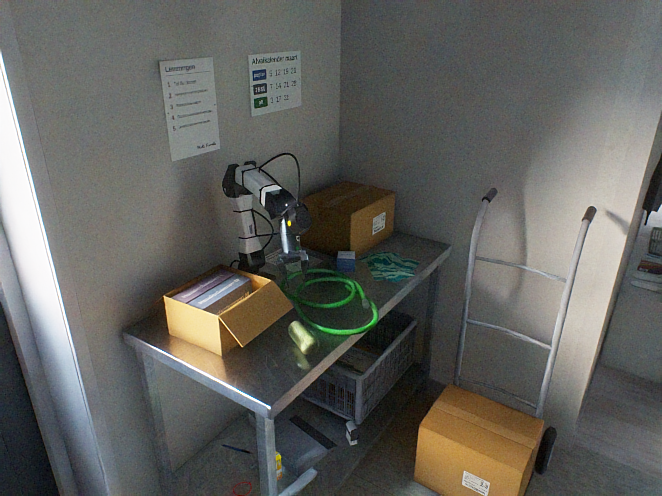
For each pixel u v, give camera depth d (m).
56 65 1.244
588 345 2.055
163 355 1.494
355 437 2.019
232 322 1.430
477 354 2.364
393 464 2.197
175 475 1.891
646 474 2.165
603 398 2.590
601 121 1.755
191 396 1.952
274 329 1.599
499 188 2.035
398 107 2.156
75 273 1.421
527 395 2.292
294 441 2.041
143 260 1.606
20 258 1.442
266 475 1.430
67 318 1.419
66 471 1.810
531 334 2.177
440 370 2.516
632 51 1.638
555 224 1.962
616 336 2.738
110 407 1.638
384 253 2.076
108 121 1.393
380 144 2.265
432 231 2.271
